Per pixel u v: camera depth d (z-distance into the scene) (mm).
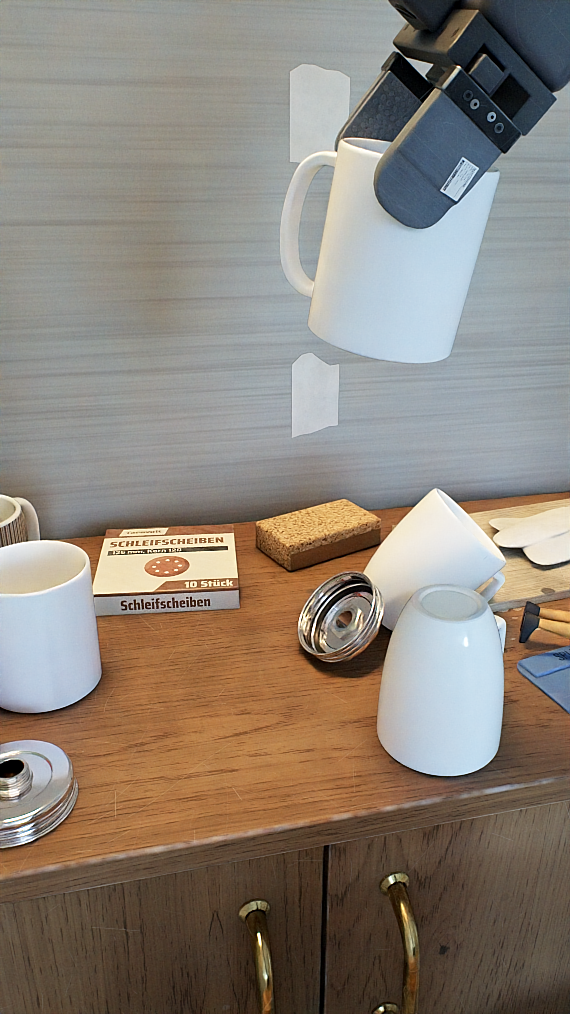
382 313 399
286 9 671
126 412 777
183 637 645
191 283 742
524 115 352
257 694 578
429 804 484
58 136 670
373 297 396
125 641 640
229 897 493
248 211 729
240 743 530
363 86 709
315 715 556
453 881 535
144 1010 517
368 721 551
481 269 801
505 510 855
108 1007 508
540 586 705
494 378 853
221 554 732
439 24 356
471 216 383
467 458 884
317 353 797
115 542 754
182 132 690
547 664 604
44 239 699
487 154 351
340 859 502
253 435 816
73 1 635
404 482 878
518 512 851
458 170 353
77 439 776
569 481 928
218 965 516
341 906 520
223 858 463
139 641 640
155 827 464
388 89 420
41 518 800
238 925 505
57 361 743
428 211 363
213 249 735
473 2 338
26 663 539
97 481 798
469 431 871
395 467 868
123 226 710
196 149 698
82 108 666
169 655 622
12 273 704
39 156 673
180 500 826
